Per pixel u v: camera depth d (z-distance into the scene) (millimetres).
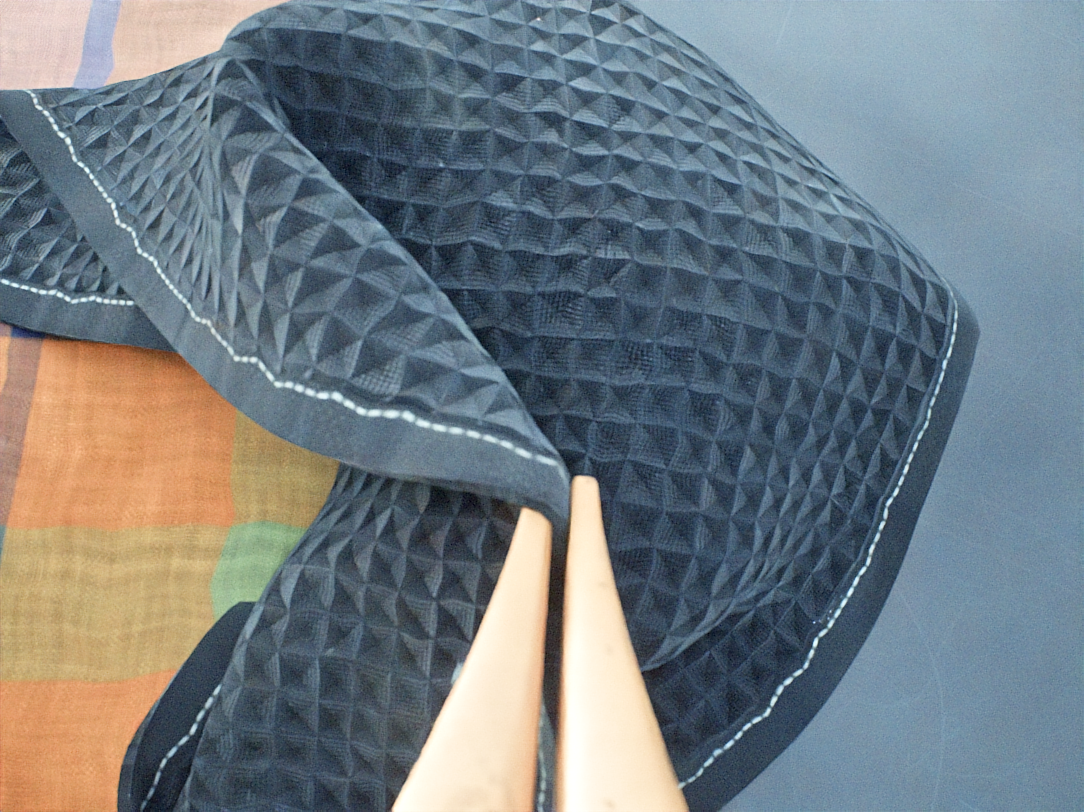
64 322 210
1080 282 255
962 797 199
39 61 245
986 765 202
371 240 153
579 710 92
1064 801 201
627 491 172
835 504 201
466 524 150
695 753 194
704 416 176
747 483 181
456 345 146
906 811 196
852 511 204
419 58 179
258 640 171
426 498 157
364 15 180
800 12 284
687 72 204
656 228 178
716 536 178
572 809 83
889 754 200
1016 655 212
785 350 183
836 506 201
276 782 171
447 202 180
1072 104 281
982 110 276
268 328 154
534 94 186
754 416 181
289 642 168
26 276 217
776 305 182
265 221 153
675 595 174
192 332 176
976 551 221
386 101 178
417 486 160
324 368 146
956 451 231
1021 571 220
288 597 169
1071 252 259
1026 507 227
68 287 213
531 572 111
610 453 172
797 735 197
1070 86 284
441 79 181
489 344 178
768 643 204
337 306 148
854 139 267
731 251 181
